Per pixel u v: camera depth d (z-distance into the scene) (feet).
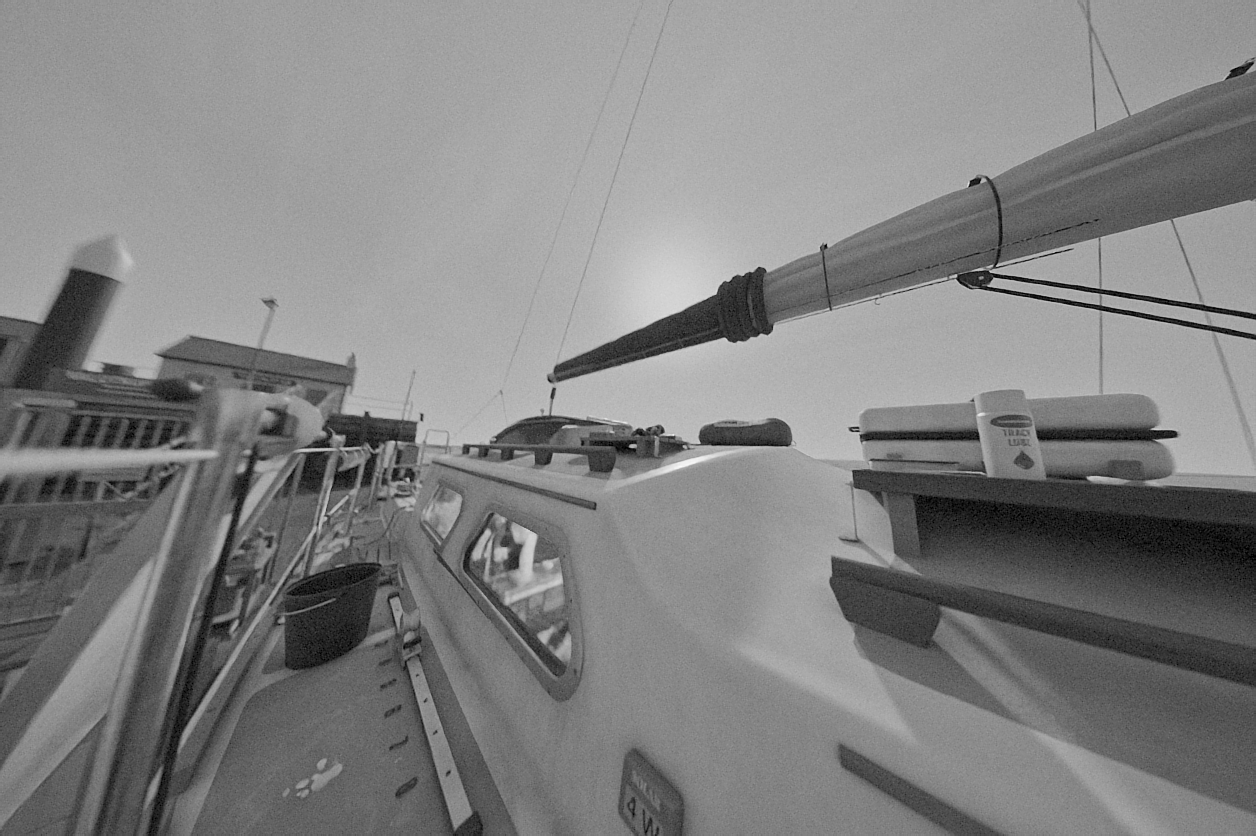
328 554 4.631
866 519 1.769
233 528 0.688
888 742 0.768
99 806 0.505
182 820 1.267
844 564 1.158
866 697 0.874
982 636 0.962
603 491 1.916
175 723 0.601
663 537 1.659
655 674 1.233
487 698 1.958
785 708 0.920
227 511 1.093
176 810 1.303
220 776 1.456
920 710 0.815
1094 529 1.385
